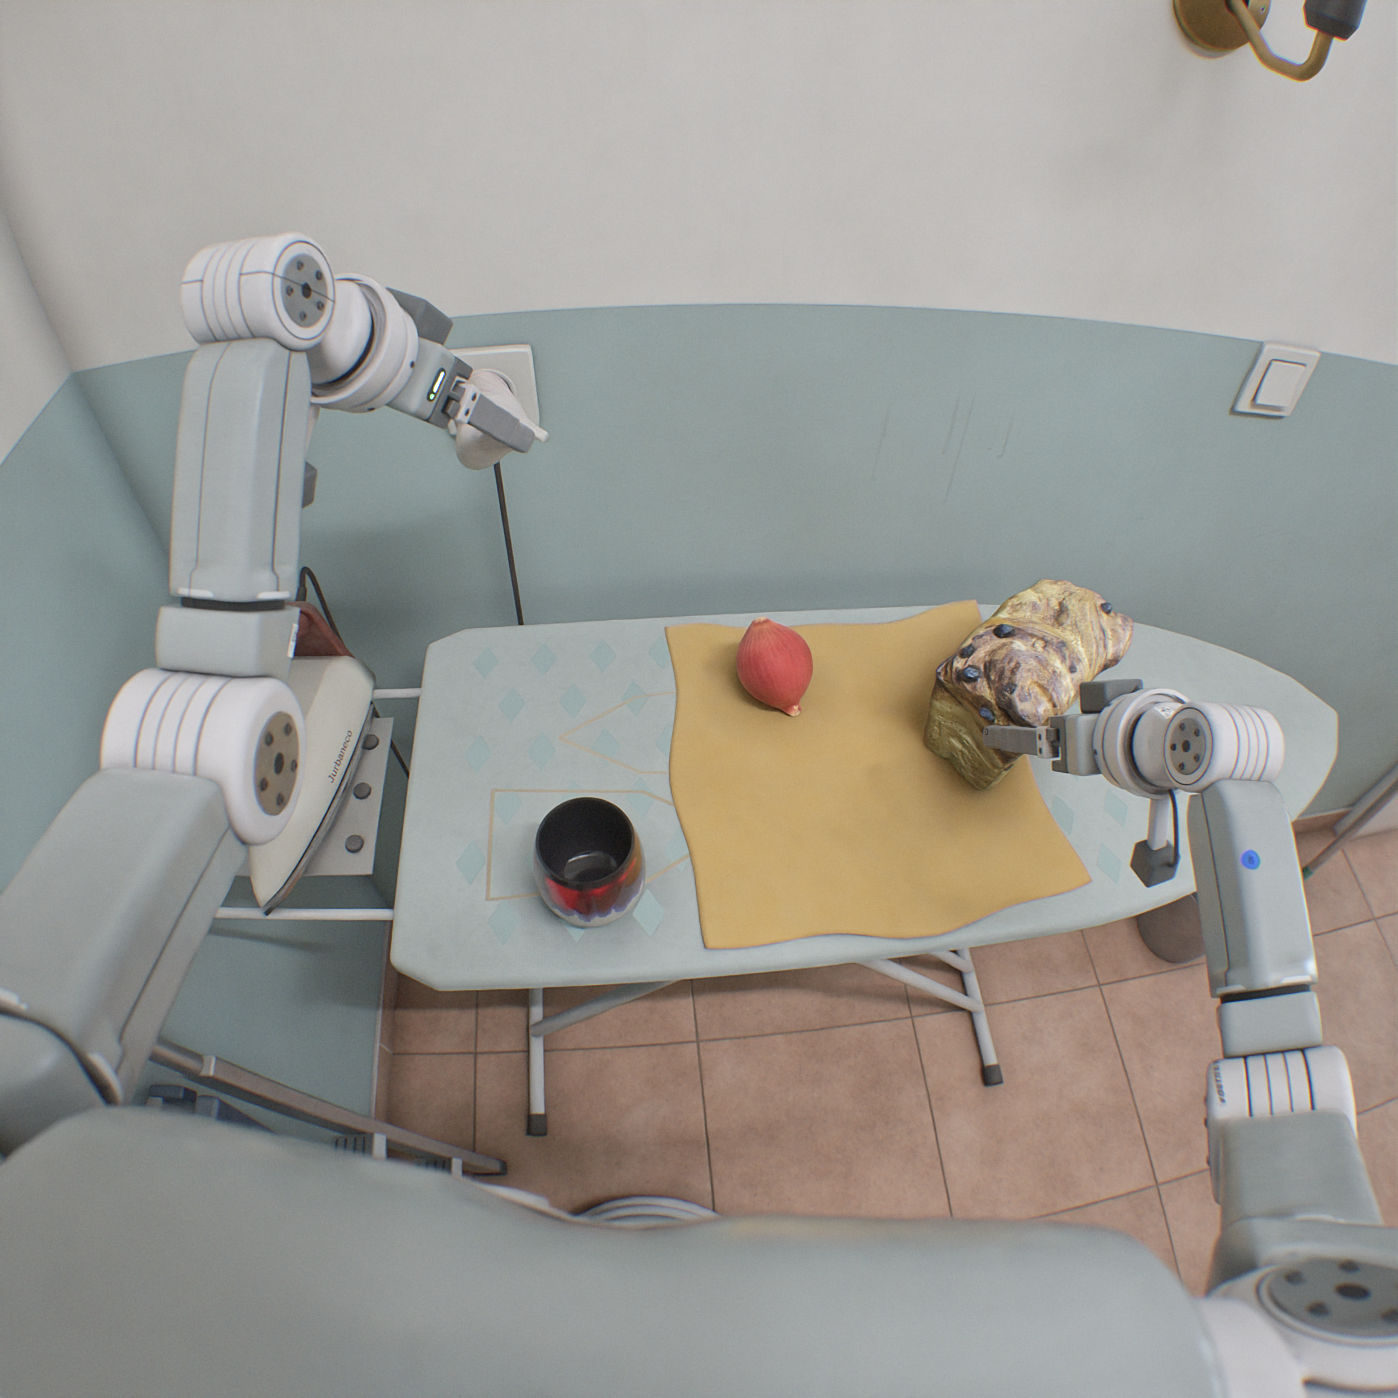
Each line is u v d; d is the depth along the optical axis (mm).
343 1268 113
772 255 595
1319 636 1054
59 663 580
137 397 618
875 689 787
